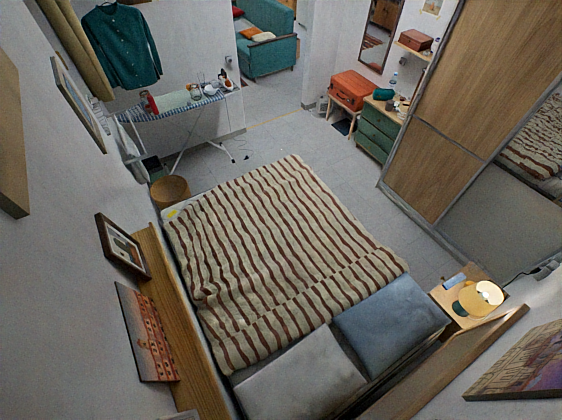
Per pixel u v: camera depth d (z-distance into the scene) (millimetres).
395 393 1400
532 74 1578
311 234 2069
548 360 670
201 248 1999
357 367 1577
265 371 1453
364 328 1569
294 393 1372
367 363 1497
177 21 2458
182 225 2119
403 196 2880
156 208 2785
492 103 1814
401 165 2723
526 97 1646
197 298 1786
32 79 788
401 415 996
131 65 2376
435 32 2488
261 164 3409
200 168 3367
